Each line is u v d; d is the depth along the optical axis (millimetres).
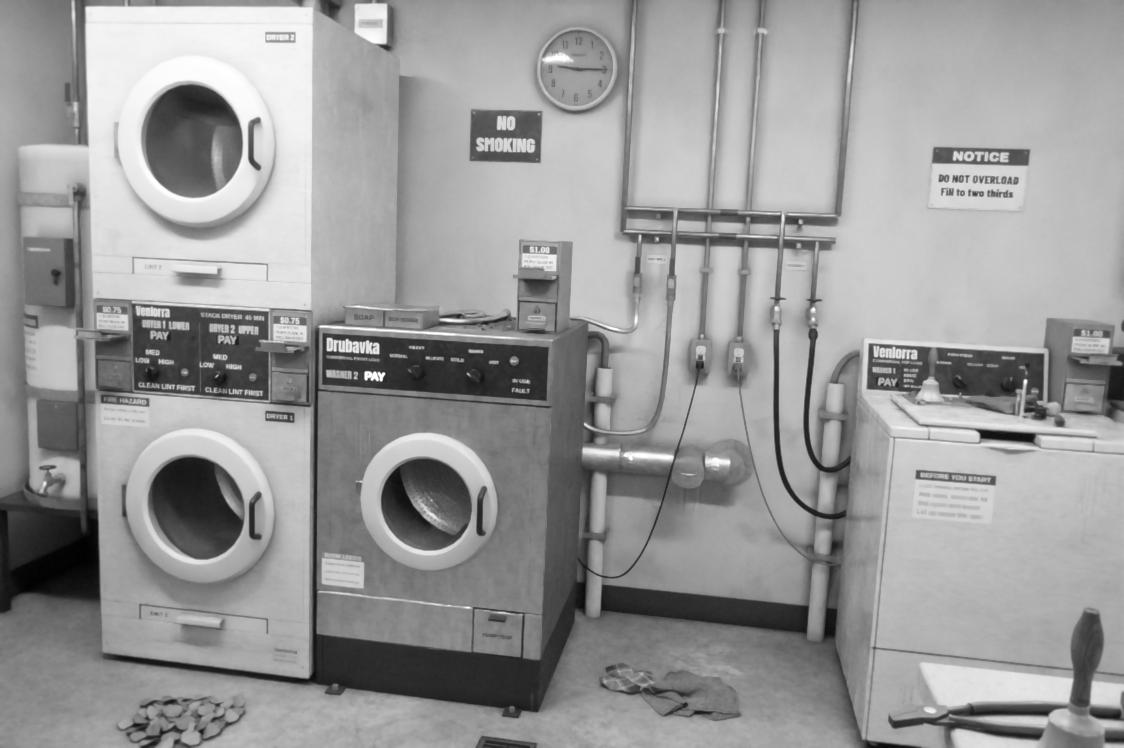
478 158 3350
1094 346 2766
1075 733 826
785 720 2733
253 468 2714
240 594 2808
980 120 3054
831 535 3240
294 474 2727
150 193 2648
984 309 3126
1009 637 2477
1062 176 3034
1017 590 2458
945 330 3156
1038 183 3049
